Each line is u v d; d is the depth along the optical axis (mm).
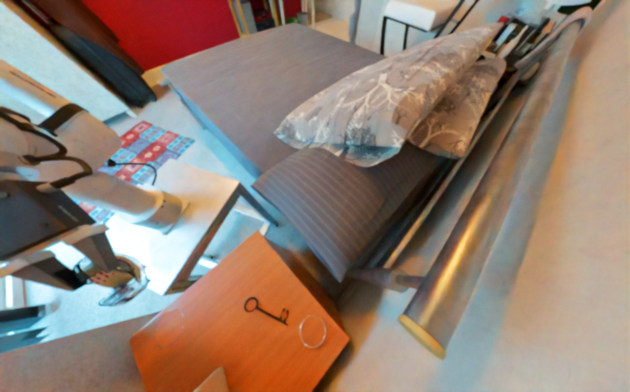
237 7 1788
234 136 695
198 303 393
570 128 313
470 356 175
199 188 525
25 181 152
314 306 394
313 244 434
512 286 193
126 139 1418
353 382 299
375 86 442
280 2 1993
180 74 959
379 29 1593
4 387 223
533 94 283
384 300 452
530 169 329
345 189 438
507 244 245
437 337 113
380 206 445
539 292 165
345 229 407
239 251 453
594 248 153
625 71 294
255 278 422
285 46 1145
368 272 342
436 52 477
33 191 153
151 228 442
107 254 189
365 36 1901
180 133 1456
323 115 524
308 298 402
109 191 322
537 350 136
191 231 457
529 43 840
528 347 142
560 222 199
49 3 1006
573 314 133
